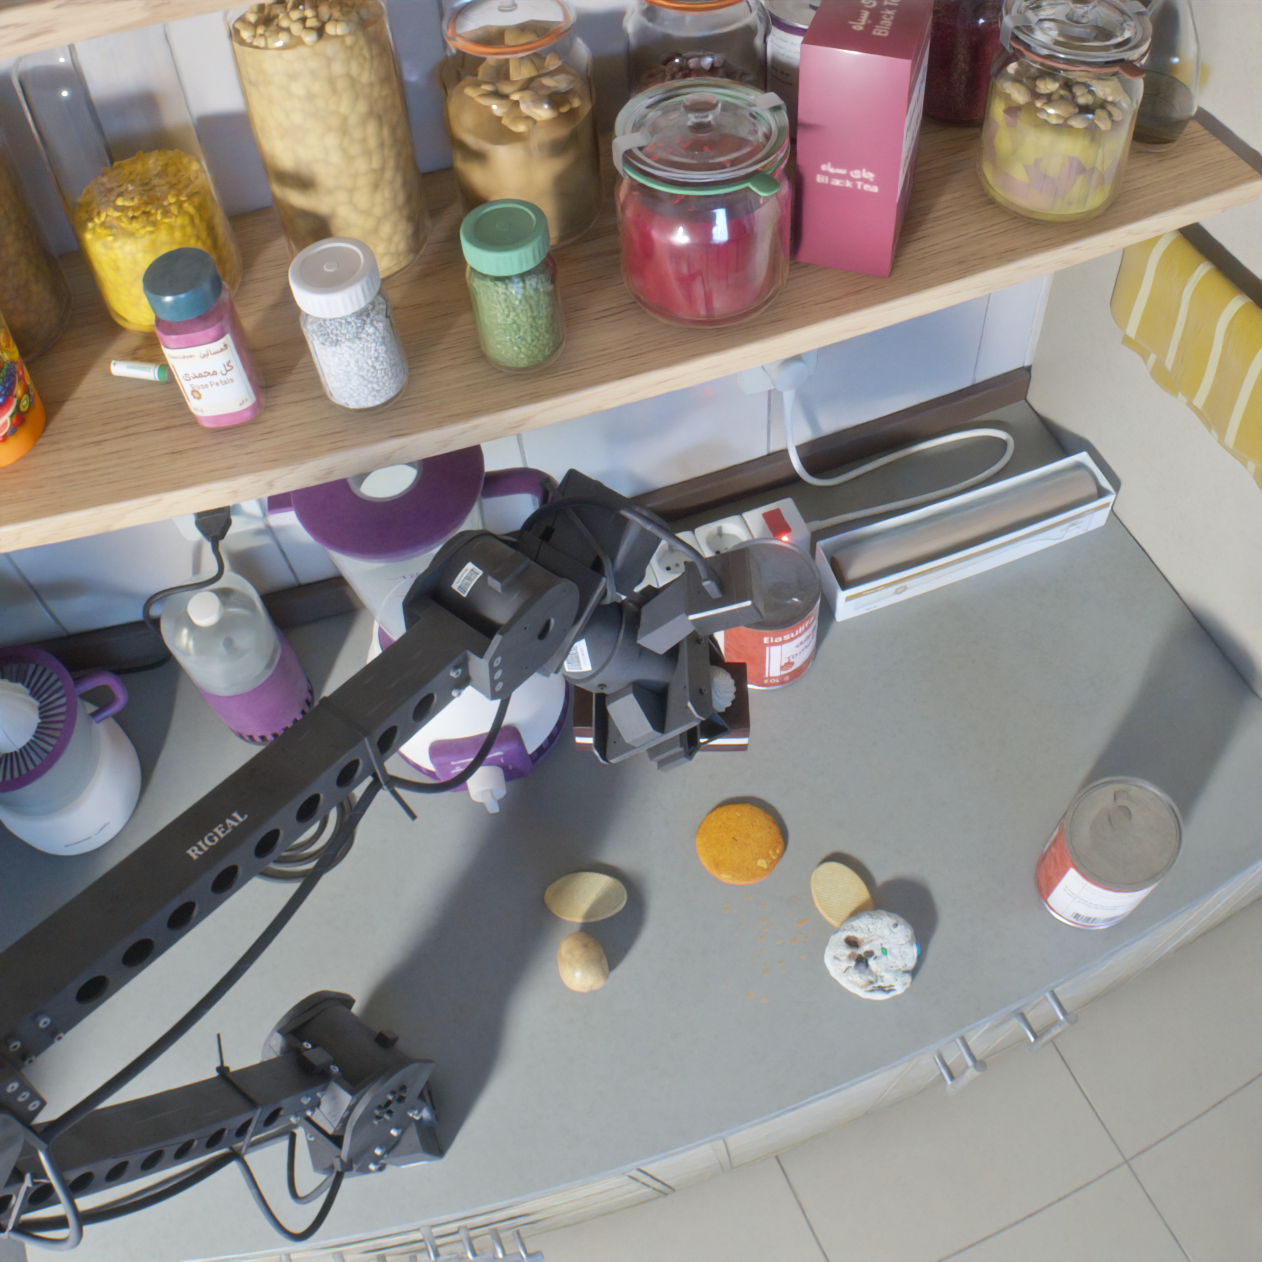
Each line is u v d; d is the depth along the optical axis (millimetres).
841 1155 1140
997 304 1167
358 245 579
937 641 997
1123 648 983
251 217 739
